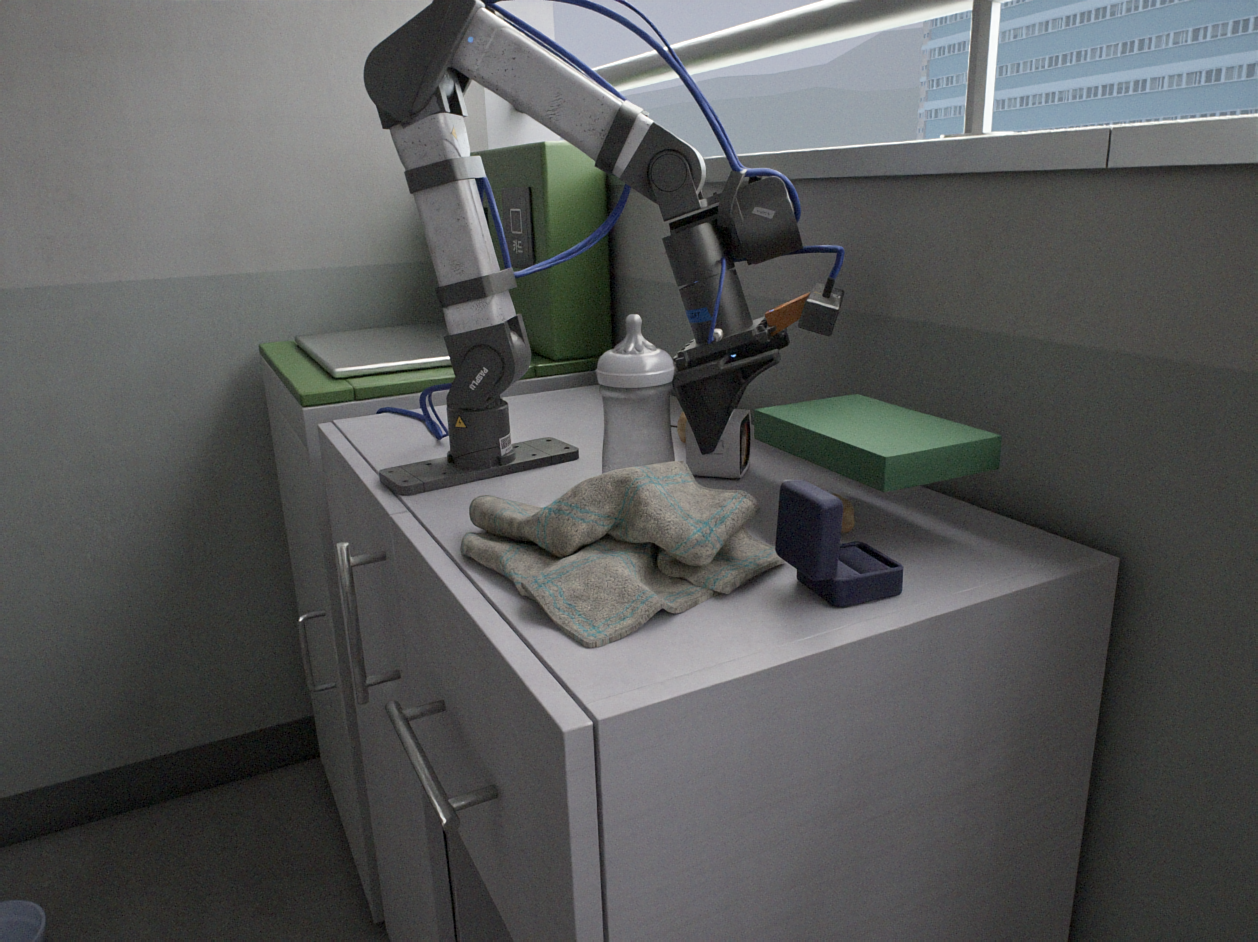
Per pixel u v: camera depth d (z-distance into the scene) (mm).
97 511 1617
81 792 1722
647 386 795
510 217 1405
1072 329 700
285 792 1812
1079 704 704
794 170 949
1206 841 669
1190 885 686
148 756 1762
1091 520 712
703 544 629
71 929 1484
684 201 807
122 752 1738
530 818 572
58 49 1431
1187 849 683
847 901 632
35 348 1514
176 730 1775
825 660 564
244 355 1665
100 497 1614
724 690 532
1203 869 674
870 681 588
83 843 1684
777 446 760
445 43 789
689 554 631
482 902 971
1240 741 634
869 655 581
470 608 636
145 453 1630
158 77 1500
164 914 1510
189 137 1542
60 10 1420
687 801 540
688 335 1214
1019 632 647
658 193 808
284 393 1360
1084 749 723
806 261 971
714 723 535
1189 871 685
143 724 1743
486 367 874
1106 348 677
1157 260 632
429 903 984
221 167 1574
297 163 1628
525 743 555
